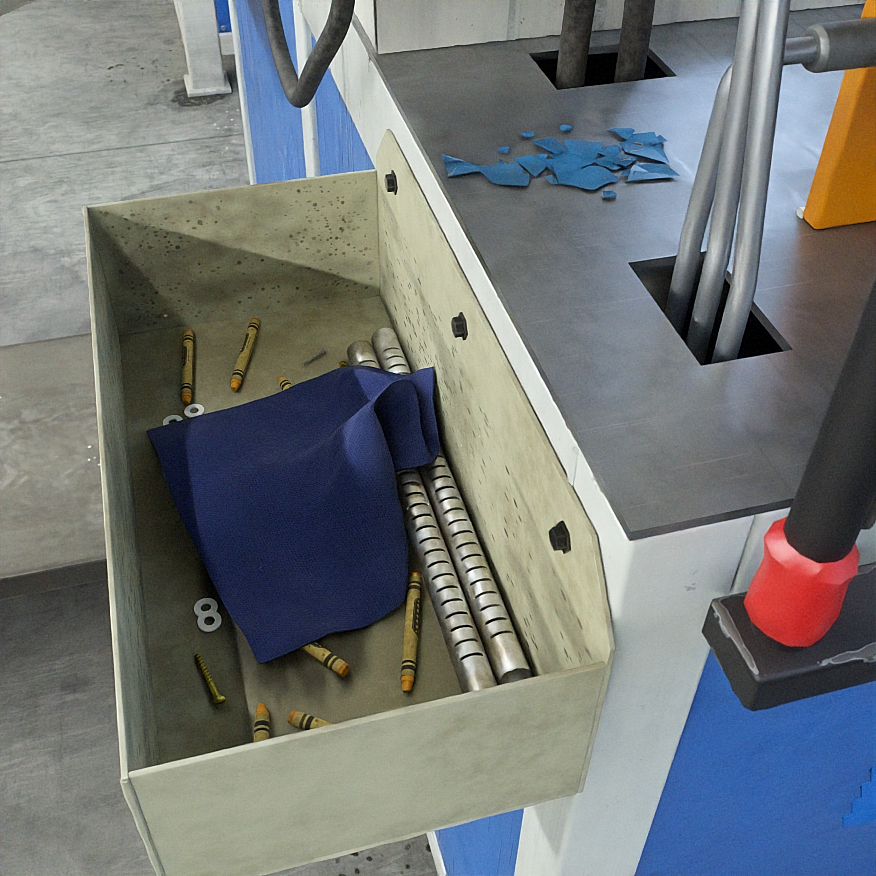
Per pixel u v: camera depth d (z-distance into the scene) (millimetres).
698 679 533
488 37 773
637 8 720
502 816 826
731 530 450
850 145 561
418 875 1334
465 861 1040
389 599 638
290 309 862
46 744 1459
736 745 613
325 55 754
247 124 1962
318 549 660
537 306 542
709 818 677
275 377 800
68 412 1553
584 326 530
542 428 523
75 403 1566
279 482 686
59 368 1624
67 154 2639
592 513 474
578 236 590
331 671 612
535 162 645
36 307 2180
